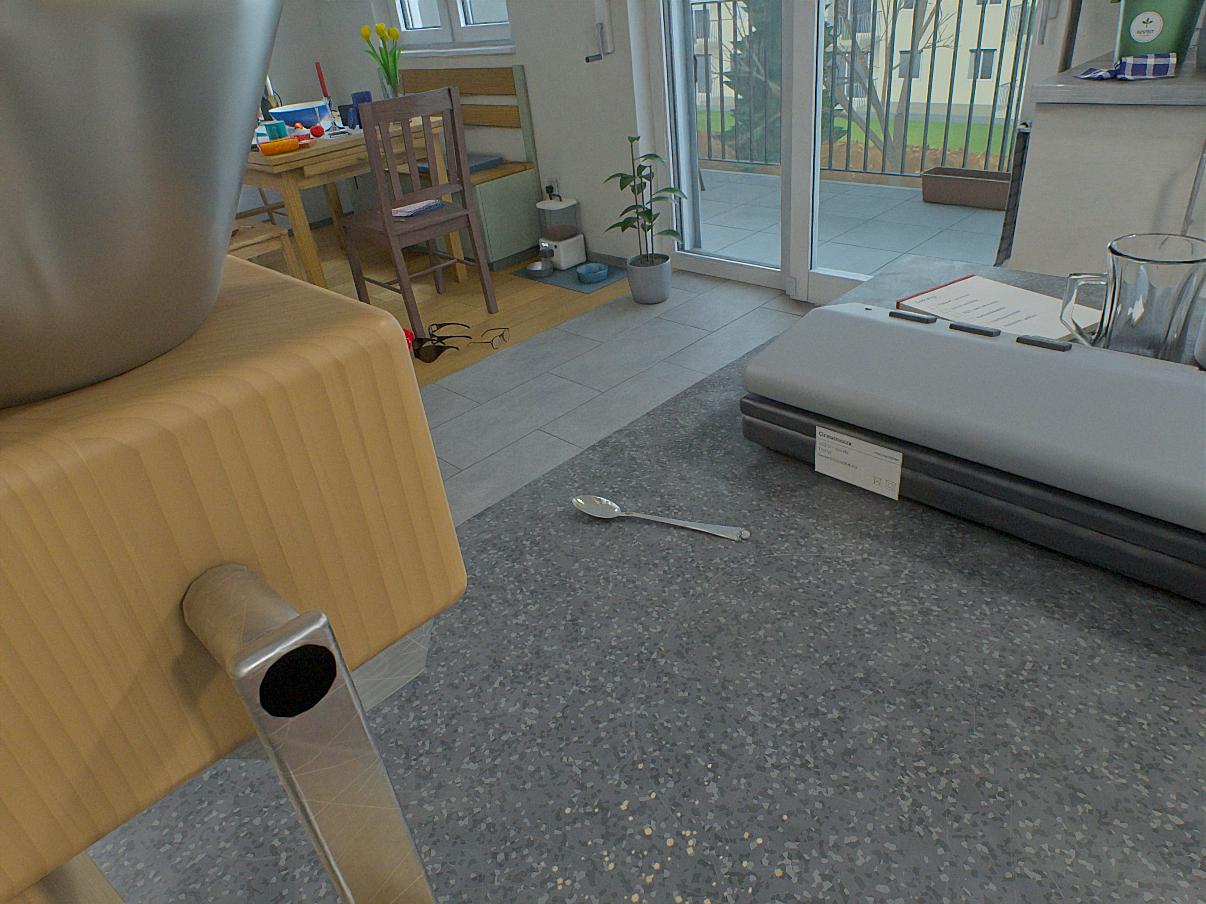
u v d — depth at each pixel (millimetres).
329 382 165
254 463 158
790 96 2930
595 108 3507
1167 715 350
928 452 473
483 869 323
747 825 327
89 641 146
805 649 406
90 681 148
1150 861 297
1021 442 430
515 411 2645
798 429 531
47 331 136
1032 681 374
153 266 143
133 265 139
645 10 3217
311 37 4788
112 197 128
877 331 547
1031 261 1933
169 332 157
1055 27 2180
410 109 2898
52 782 149
